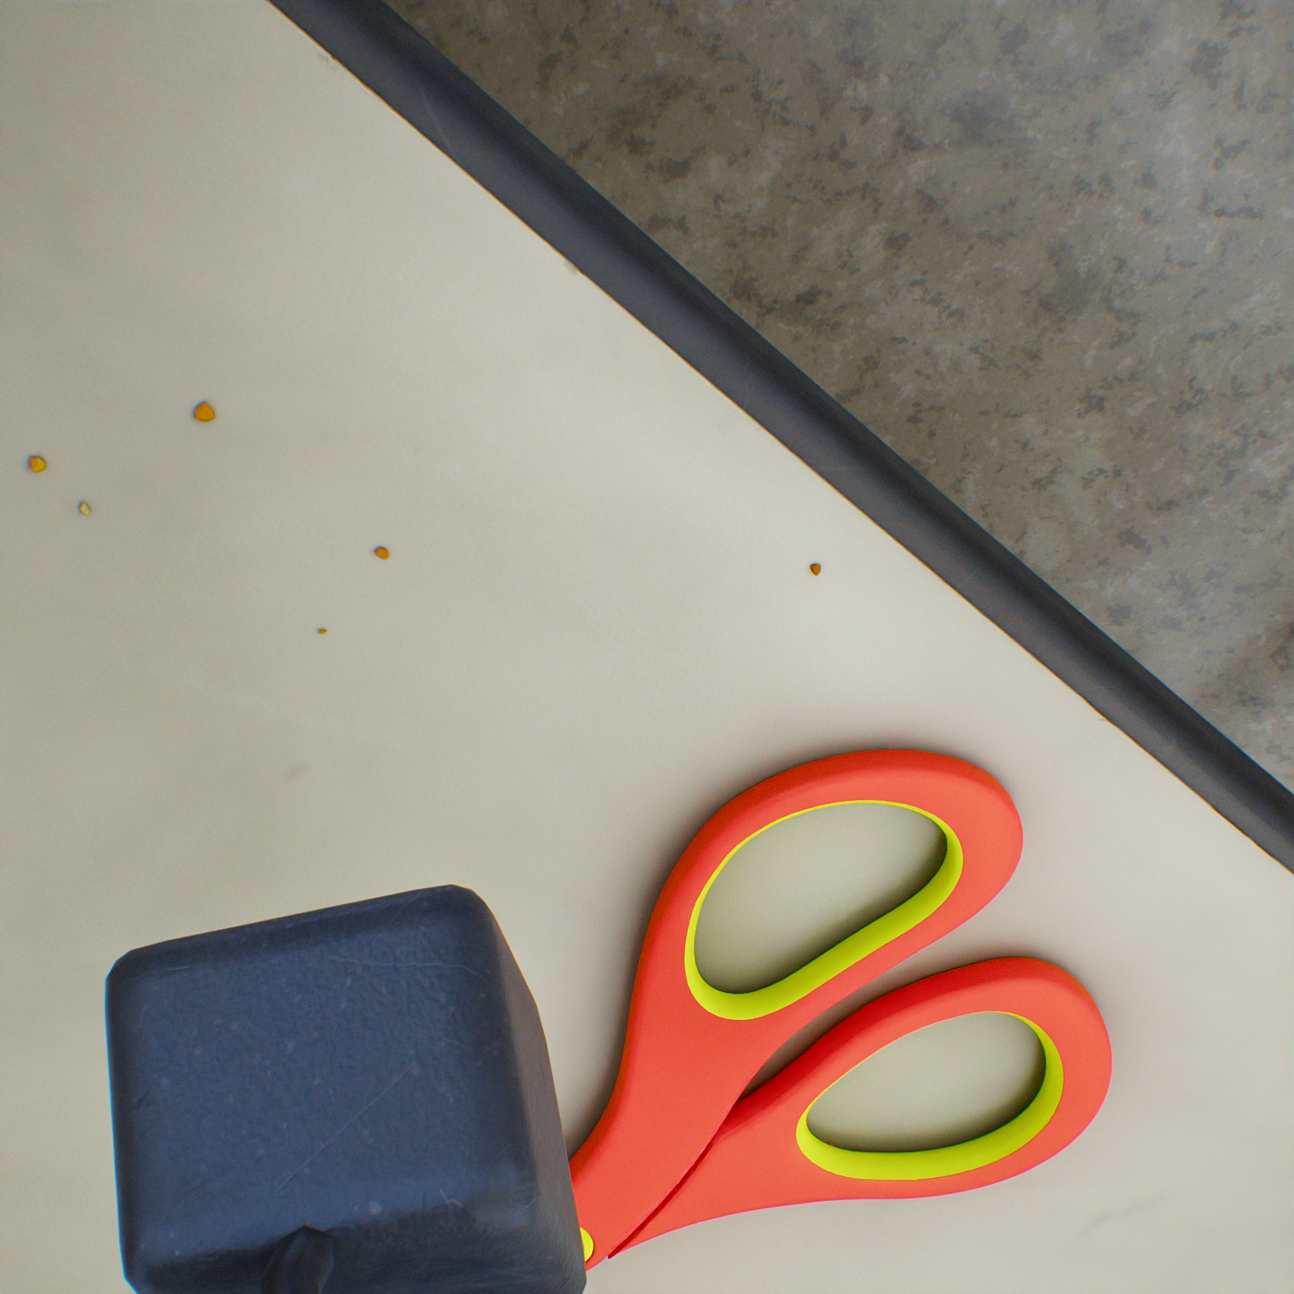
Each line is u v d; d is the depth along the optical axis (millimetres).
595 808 316
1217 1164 350
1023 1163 339
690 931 318
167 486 290
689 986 322
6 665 302
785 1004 324
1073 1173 350
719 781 314
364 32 268
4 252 276
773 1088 335
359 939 140
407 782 313
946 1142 346
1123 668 316
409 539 295
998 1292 361
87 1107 337
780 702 309
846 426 298
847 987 323
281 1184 132
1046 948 330
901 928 319
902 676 308
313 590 298
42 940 322
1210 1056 340
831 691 308
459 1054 135
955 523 304
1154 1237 357
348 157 272
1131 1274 360
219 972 140
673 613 302
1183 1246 358
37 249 276
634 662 305
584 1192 338
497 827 317
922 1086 341
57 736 307
